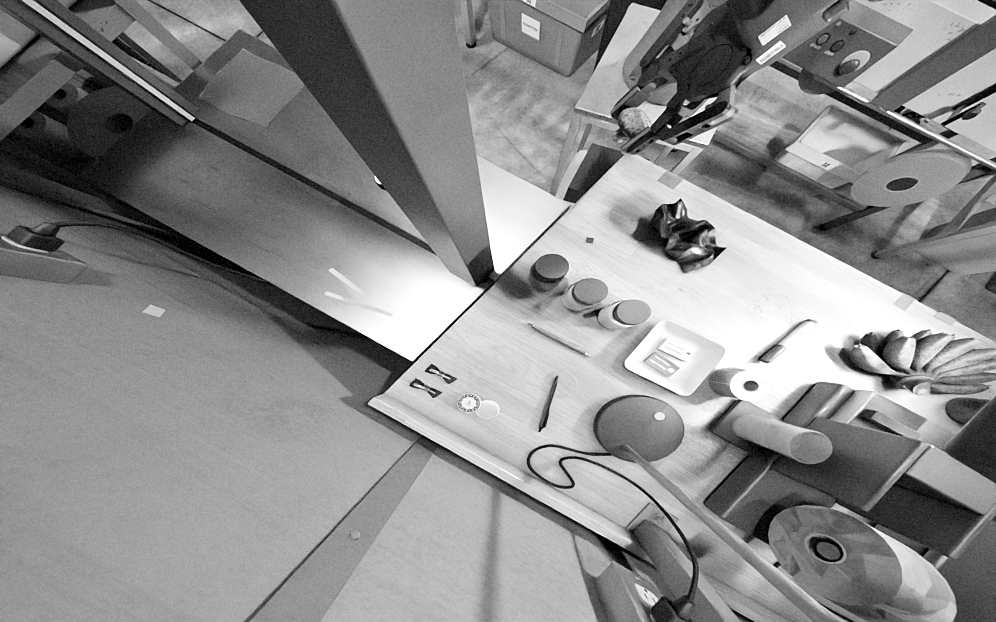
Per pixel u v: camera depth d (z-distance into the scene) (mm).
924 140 1292
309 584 203
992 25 679
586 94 709
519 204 652
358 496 308
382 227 650
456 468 475
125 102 787
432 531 316
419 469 411
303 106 664
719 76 242
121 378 293
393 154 207
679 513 501
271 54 671
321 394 475
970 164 935
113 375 291
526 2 1226
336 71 148
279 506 250
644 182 531
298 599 192
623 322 433
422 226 367
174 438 260
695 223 498
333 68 147
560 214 651
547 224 649
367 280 644
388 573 244
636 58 665
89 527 174
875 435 381
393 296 642
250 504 239
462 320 519
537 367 514
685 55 252
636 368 507
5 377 233
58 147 869
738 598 467
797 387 512
